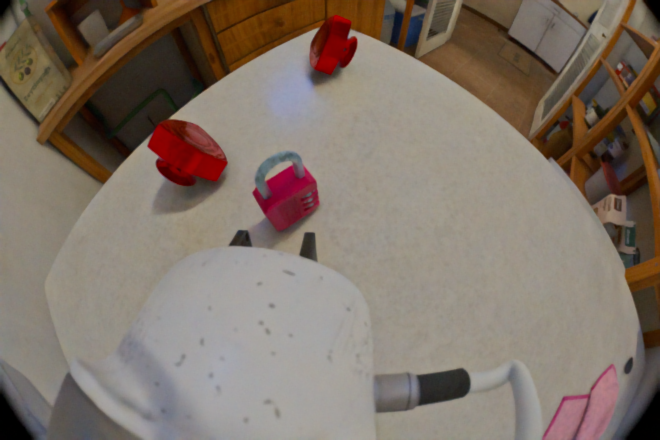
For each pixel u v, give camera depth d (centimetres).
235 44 63.6
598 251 12.9
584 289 11.7
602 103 68.2
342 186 15.8
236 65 70.7
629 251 21.4
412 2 111.1
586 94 87.8
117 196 15.9
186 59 88.4
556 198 15.3
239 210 15.2
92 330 11.0
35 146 23.1
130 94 78.7
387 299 13.0
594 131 42.3
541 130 106.2
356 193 15.6
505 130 18.1
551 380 9.1
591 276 12.0
